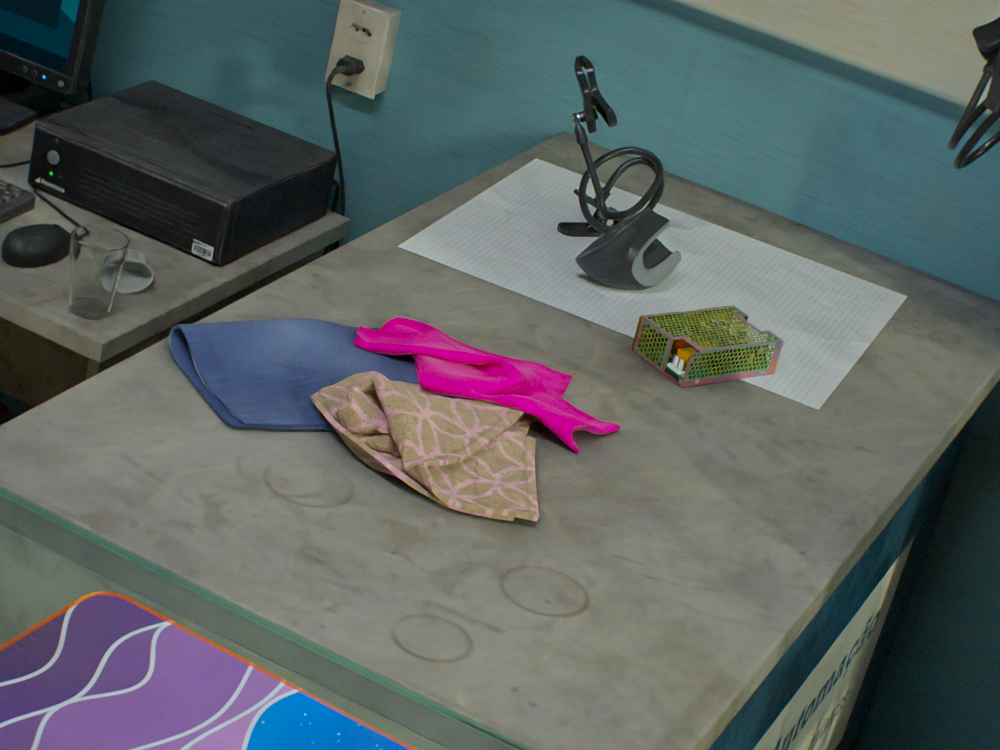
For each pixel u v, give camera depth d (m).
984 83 2.109
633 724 1.633
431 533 1.817
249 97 2.960
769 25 2.601
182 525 1.741
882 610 2.553
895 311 2.477
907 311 2.488
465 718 1.597
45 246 2.548
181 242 2.664
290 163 2.768
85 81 2.855
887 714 2.826
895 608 2.663
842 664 2.422
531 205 2.516
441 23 2.795
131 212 2.683
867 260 2.603
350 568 1.740
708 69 2.654
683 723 1.649
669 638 1.752
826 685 2.372
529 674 1.663
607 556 1.847
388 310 2.182
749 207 2.673
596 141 2.751
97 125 2.742
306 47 2.895
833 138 2.611
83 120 2.747
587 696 1.653
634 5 2.670
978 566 2.703
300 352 2.025
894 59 2.545
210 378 1.952
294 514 1.795
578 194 2.421
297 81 2.918
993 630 2.721
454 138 2.840
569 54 2.729
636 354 2.219
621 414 2.091
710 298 2.389
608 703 1.651
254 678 1.572
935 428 2.222
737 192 2.689
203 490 1.796
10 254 2.530
